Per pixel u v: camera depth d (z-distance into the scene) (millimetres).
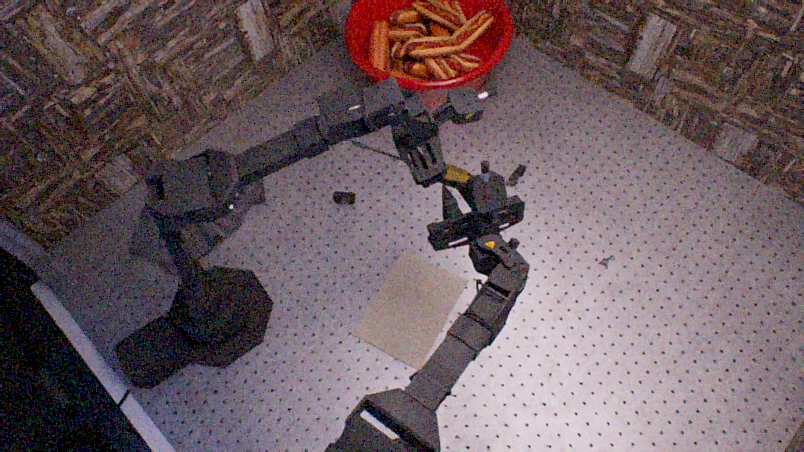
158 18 1117
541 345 1101
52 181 1165
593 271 1170
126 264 1233
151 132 1272
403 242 1224
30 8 939
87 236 1272
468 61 1418
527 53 1470
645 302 1132
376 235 1236
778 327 1095
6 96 996
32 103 1037
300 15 1387
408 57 1479
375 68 1281
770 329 1093
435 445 611
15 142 1058
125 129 1217
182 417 1070
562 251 1195
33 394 1917
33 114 1051
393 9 1484
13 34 944
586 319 1121
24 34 956
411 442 630
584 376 1069
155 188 805
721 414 1024
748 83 1117
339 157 1341
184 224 791
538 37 1444
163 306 1181
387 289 1170
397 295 1163
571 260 1184
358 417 616
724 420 1019
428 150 870
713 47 1120
